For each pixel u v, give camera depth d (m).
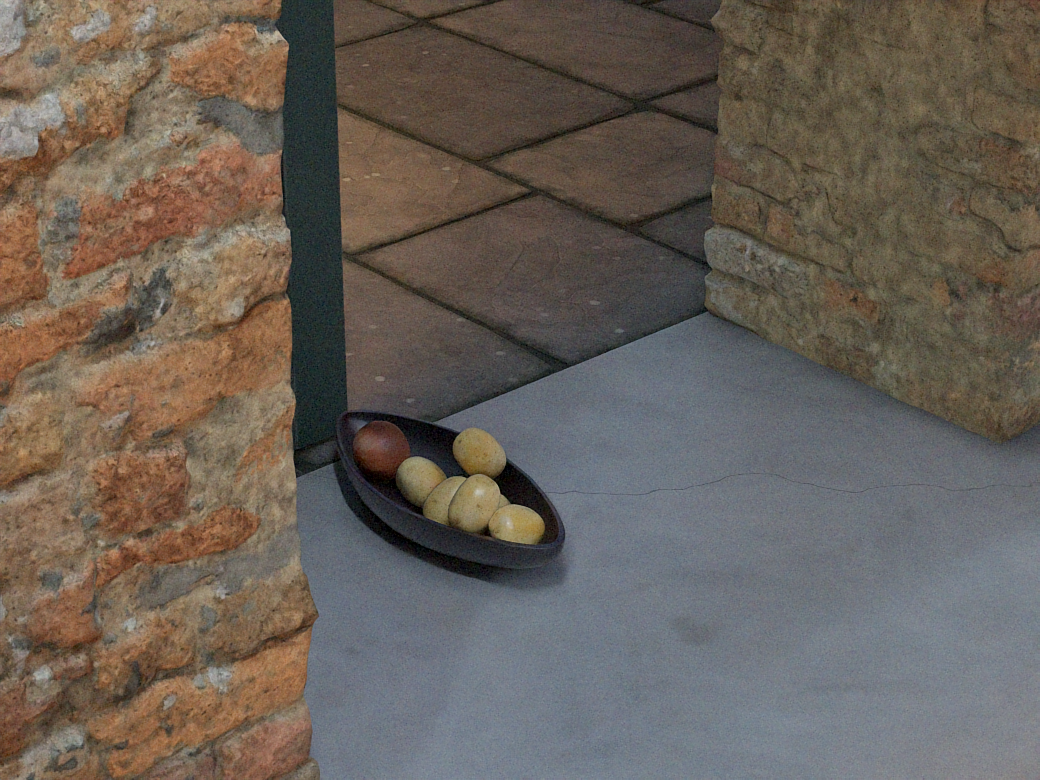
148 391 1.952
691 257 3.993
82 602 1.982
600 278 3.901
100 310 1.890
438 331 3.716
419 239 4.042
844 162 3.441
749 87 3.536
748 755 2.709
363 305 3.803
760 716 2.778
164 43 1.850
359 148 4.426
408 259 3.965
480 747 2.721
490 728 2.755
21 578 1.944
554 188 4.253
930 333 3.416
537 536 3.003
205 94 1.887
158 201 1.899
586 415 3.461
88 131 1.820
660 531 3.162
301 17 3.068
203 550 2.063
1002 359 3.327
